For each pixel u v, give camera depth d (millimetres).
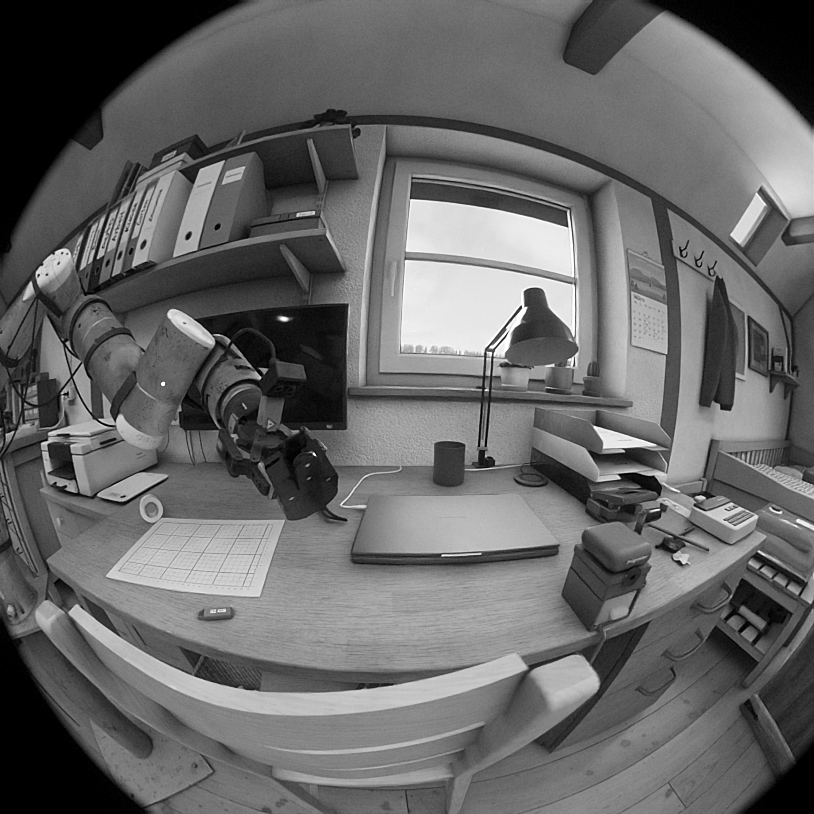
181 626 189
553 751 433
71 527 319
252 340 619
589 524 521
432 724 96
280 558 372
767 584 491
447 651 246
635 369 1002
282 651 213
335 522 505
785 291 1056
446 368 1065
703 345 1053
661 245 907
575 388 1189
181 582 254
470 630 277
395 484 719
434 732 99
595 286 1106
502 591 345
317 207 698
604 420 881
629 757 360
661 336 988
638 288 926
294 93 435
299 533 451
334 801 277
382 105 584
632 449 747
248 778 249
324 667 207
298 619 263
